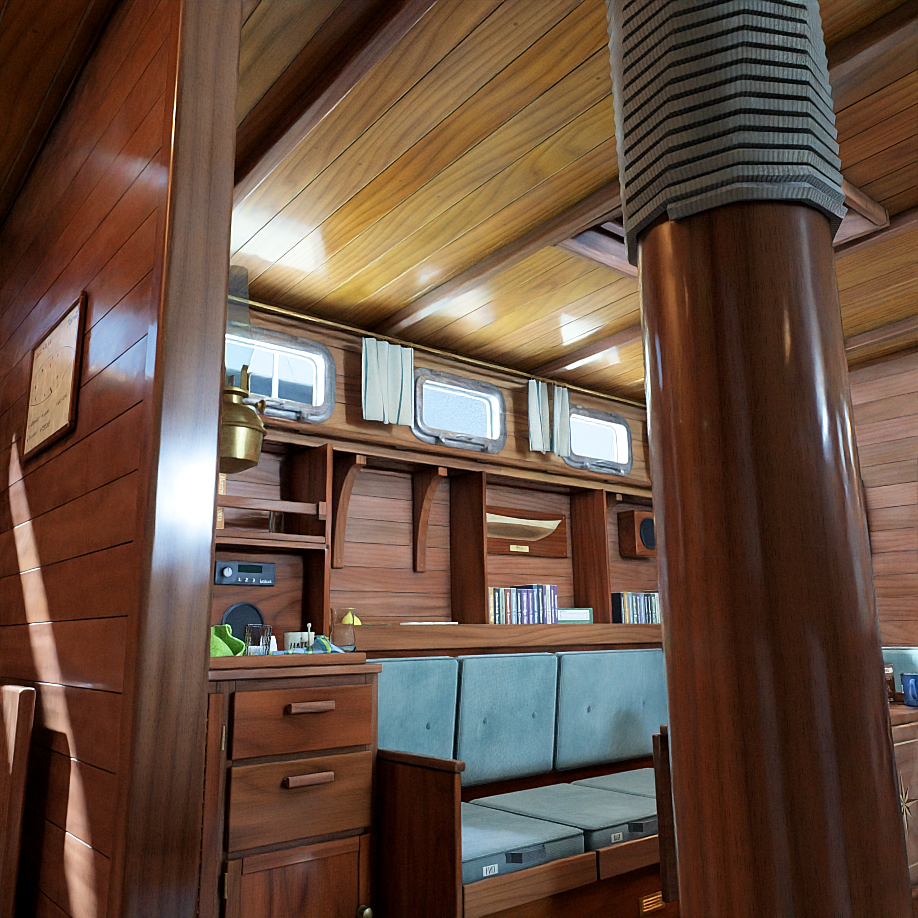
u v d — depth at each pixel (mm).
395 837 2064
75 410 1251
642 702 3284
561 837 2145
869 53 1564
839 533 342
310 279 2446
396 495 2984
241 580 2386
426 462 2890
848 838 314
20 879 1169
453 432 2967
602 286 2585
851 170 2022
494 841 2084
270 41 1522
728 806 329
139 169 1160
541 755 2906
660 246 394
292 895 1930
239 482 2597
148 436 946
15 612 1403
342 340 2749
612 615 3474
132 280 1118
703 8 395
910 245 2415
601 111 1761
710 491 355
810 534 339
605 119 1788
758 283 363
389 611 2876
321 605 2450
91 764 995
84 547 1132
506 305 2688
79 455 1214
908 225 2211
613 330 2934
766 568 337
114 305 1171
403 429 2850
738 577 341
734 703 334
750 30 387
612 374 3385
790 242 368
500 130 1807
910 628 3118
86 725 1027
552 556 3427
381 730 2482
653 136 398
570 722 3008
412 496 3030
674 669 363
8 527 1536
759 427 349
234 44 1101
